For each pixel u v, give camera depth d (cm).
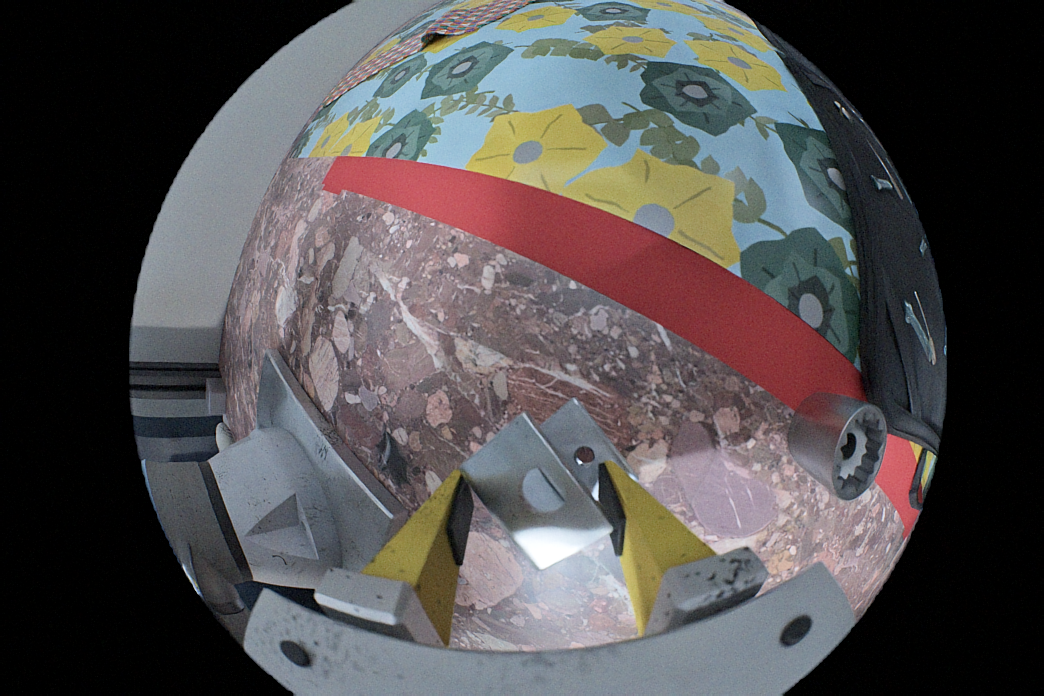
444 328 16.0
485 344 15.1
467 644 15.8
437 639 5.3
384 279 17.6
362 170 19.3
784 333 10.6
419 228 16.8
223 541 9.6
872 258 6.9
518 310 14.6
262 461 15.6
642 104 12.3
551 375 14.0
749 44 8.1
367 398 18.0
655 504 8.2
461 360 15.6
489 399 15.0
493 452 9.7
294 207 23.5
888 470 7.5
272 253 24.7
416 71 18.3
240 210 26.5
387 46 22.1
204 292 26.5
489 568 15.1
